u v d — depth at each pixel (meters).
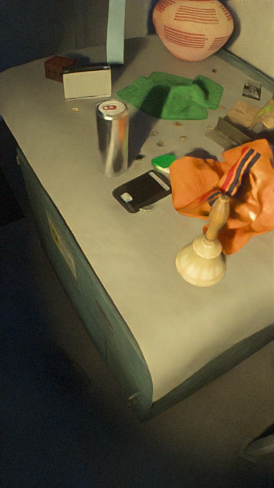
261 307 0.597
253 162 0.597
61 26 2.119
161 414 1.368
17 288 1.689
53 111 0.828
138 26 1.552
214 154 0.752
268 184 0.597
